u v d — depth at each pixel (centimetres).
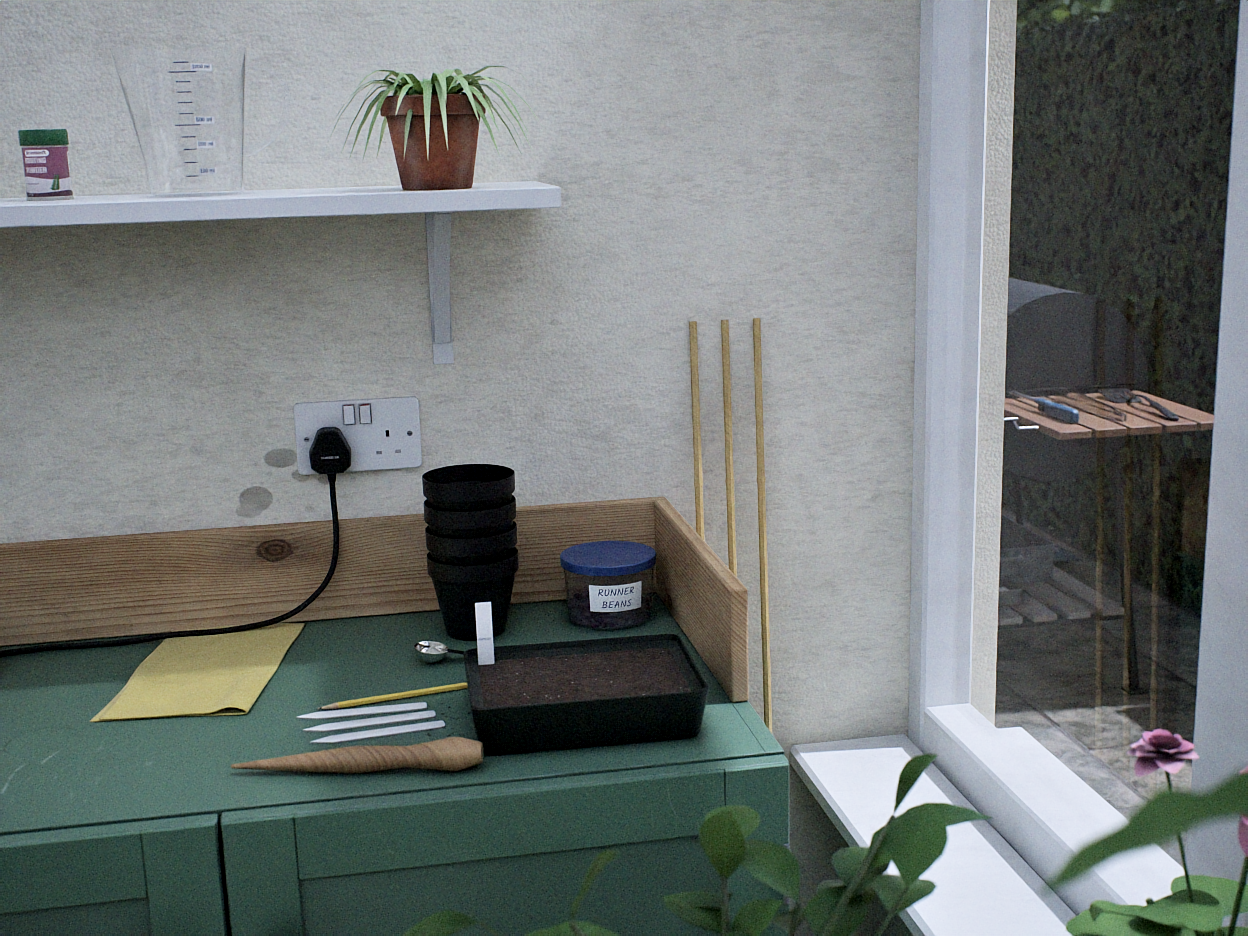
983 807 176.8
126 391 171.7
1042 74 508.0
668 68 175.3
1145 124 445.6
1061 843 157.3
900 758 191.8
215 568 175.8
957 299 183.0
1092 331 350.2
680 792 135.3
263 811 129.7
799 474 189.4
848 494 191.2
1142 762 109.1
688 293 181.6
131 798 132.6
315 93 168.6
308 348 174.5
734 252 181.6
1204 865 129.4
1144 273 449.9
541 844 133.9
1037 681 387.4
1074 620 370.2
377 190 158.8
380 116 170.4
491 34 170.8
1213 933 114.7
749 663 193.7
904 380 189.3
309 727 147.4
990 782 174.3
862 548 193.2
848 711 197.9
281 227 171.0
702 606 161.1
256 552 176.3
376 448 177.7
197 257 170.0
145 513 175.1
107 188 166.6
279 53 166.9
